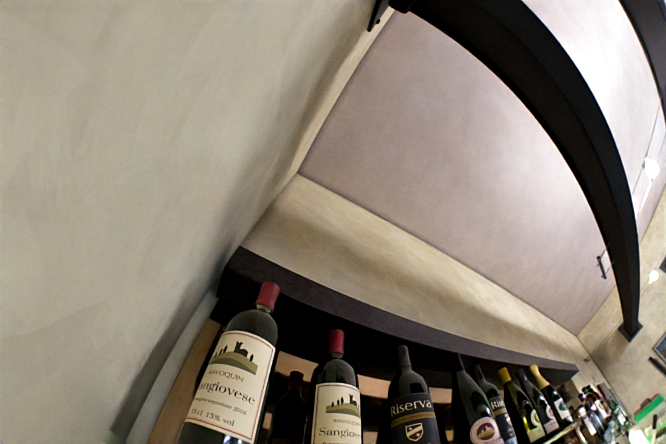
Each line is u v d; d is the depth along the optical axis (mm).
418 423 243
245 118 218
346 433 206
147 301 165
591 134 380
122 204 94
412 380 322
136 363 159
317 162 1488
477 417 254
